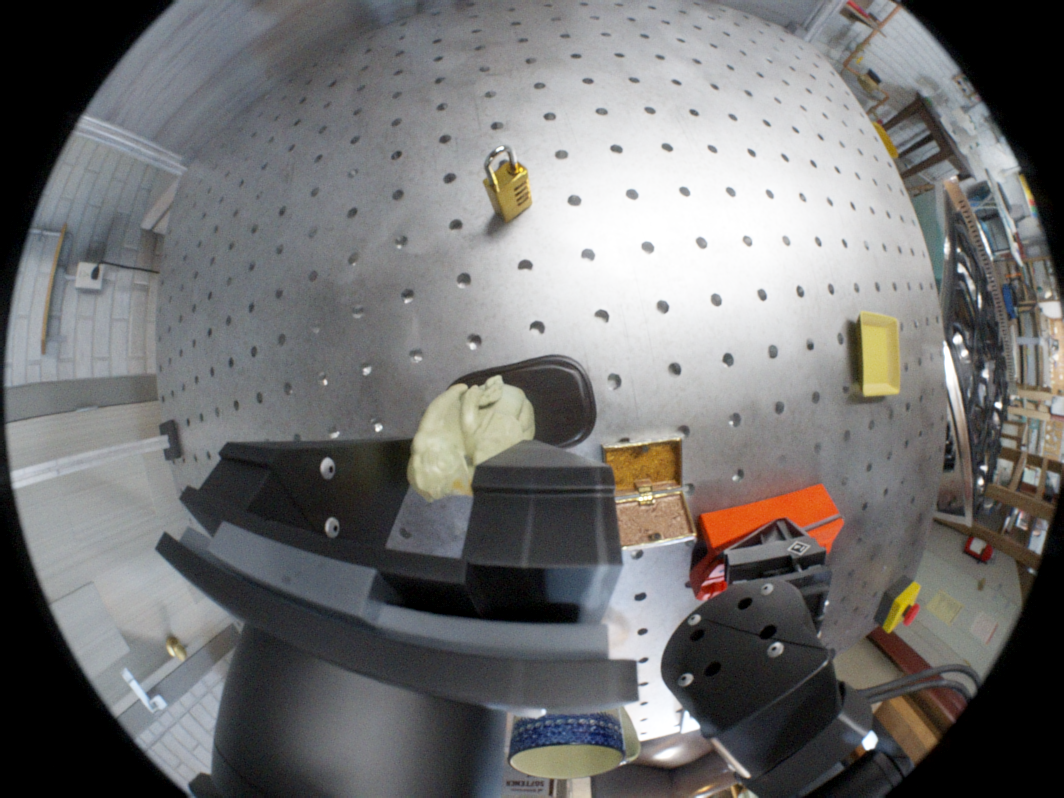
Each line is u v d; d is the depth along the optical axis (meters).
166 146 0.183
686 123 0.233
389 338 0.262
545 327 0.265
